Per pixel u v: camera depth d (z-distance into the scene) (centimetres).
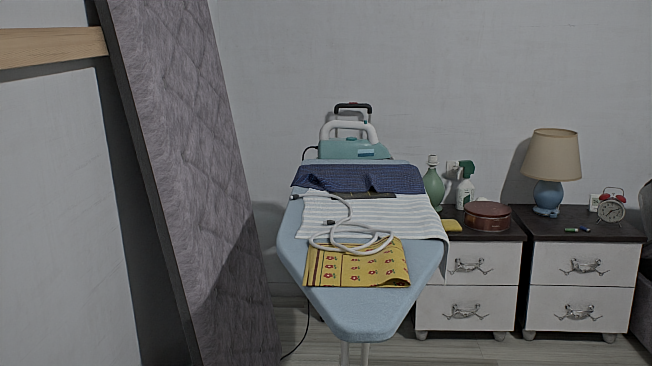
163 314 177.0
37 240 107.0
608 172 252.7
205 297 145.4
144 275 160.8
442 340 240.2
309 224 129.7
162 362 176.8
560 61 239.8
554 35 236.9
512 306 229.0
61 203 115.4
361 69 245.4
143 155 132.3
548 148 227.8
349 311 91.1
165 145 133.2
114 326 141.3
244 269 184.9
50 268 111.6
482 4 234.8
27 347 104.3
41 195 108.1
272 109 252.8
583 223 231.5
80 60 122.7
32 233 105.3
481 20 236.7
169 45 143.7
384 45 241.9
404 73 244.9
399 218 133.8
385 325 87.2
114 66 126.4
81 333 124.5
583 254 221.6
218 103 183.5
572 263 223.0
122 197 145.1
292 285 276.9
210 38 184.4
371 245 116.6
